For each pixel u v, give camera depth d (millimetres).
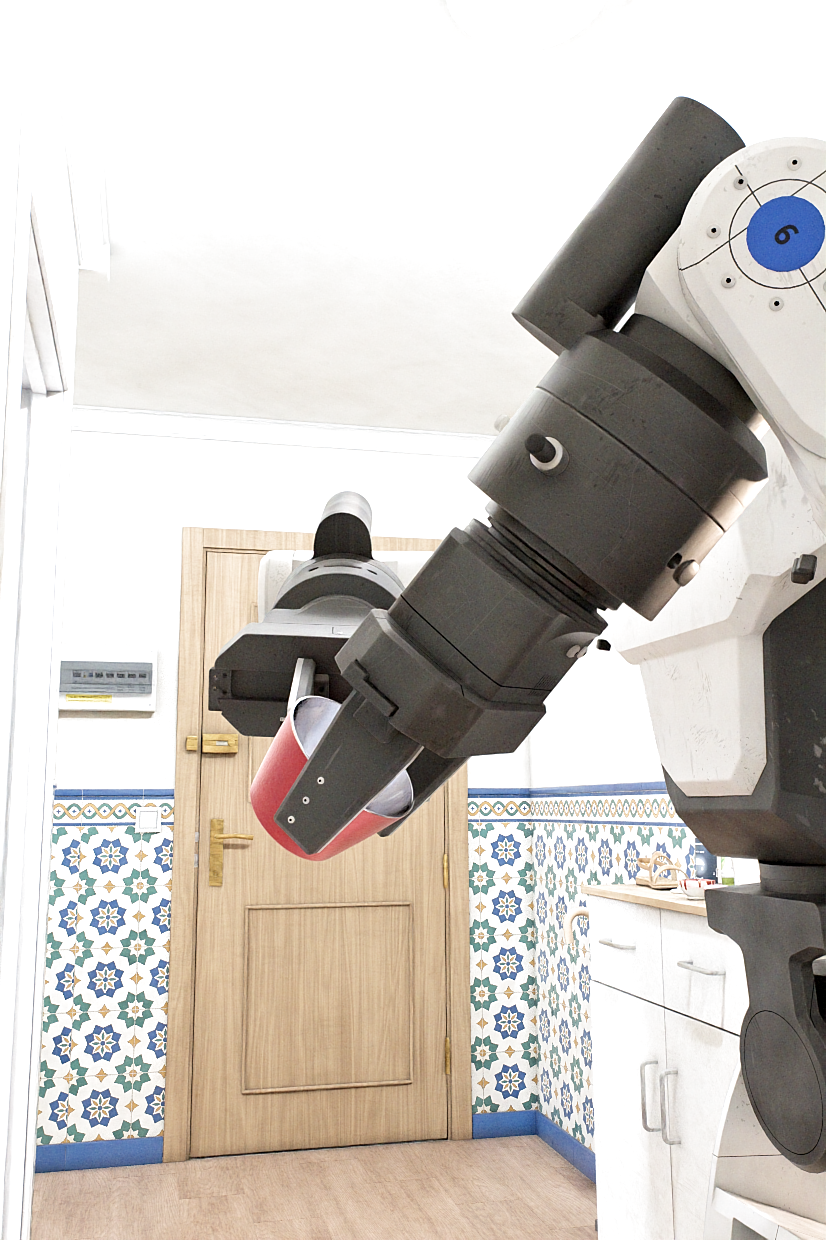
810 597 636
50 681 2407
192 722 3982
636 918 2442
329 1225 3166
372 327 3377
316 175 2568
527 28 1994
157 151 2473
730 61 2188
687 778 728
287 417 4149
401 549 4262
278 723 585
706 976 2135
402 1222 3185
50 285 2017
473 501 4372
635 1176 2409
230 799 3980
